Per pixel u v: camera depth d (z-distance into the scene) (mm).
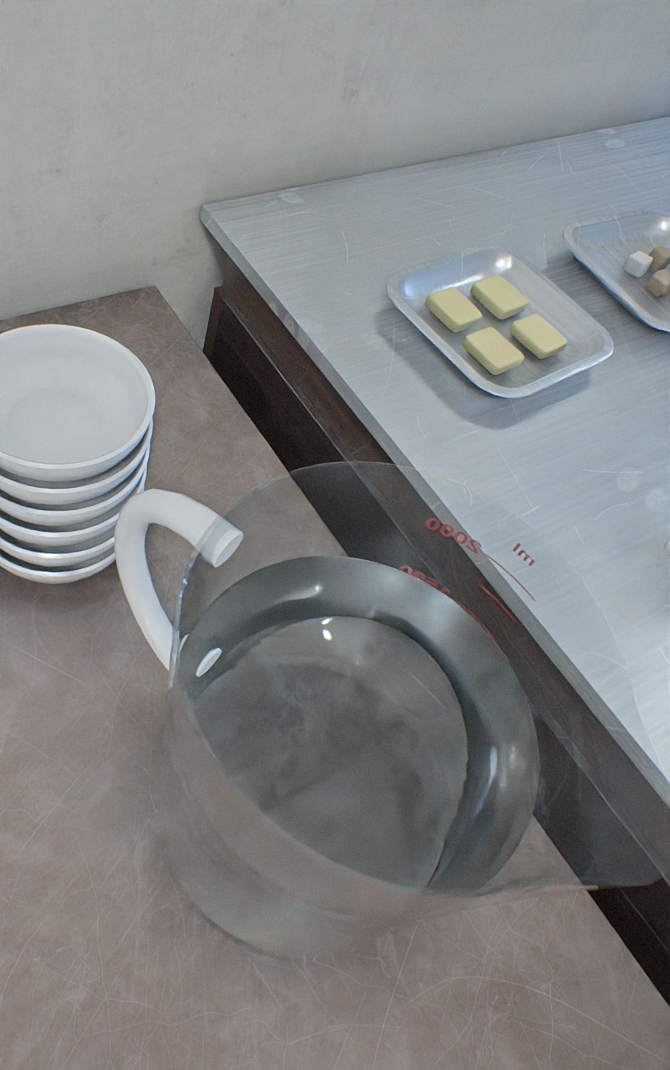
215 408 557
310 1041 352
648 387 549
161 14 471
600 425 519
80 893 371
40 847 379
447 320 542
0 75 452
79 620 449
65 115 489
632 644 425
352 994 365
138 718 422
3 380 411
